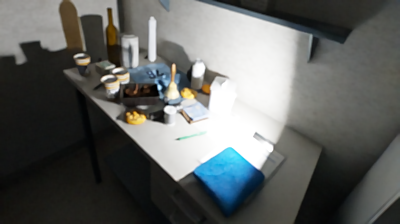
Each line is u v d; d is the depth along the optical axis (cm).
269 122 99.3
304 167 78.2
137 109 92.8
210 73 121.3
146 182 145.9
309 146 88.8
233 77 111.1
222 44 109.1
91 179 162.3
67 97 155.6
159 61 139.7
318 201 101.0
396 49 65.4
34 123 144.8
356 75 74.5
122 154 163.1
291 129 97.2
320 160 93.7
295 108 93.7
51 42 133.0
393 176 58.0
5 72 120.9
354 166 84.8
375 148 77.9
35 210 138.1
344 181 89.5
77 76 108.6
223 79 103.7
